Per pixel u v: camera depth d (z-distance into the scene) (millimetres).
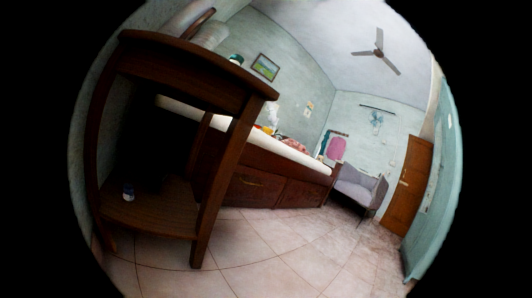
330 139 3438
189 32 318
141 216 196
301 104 2911
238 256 445
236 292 257
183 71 154
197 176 621
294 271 441
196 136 483
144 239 255
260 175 852
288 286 340
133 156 390
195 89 179
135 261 145
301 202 1273
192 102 434
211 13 306
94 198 73
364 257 610
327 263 534
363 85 2500
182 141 524
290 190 1089
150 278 134
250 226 712
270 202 998
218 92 203
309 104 3055
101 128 128
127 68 81
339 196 2859
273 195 984
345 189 1574
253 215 853
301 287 339
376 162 2351
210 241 461
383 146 2265
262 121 2503
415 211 1120
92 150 71
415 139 1440
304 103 2955
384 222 1693
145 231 174
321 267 494
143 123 384
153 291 96
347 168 1716
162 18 103
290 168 987
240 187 791
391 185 1931
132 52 70
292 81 2555
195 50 132
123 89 183
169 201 323
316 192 1340
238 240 551
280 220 928
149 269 163
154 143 447
